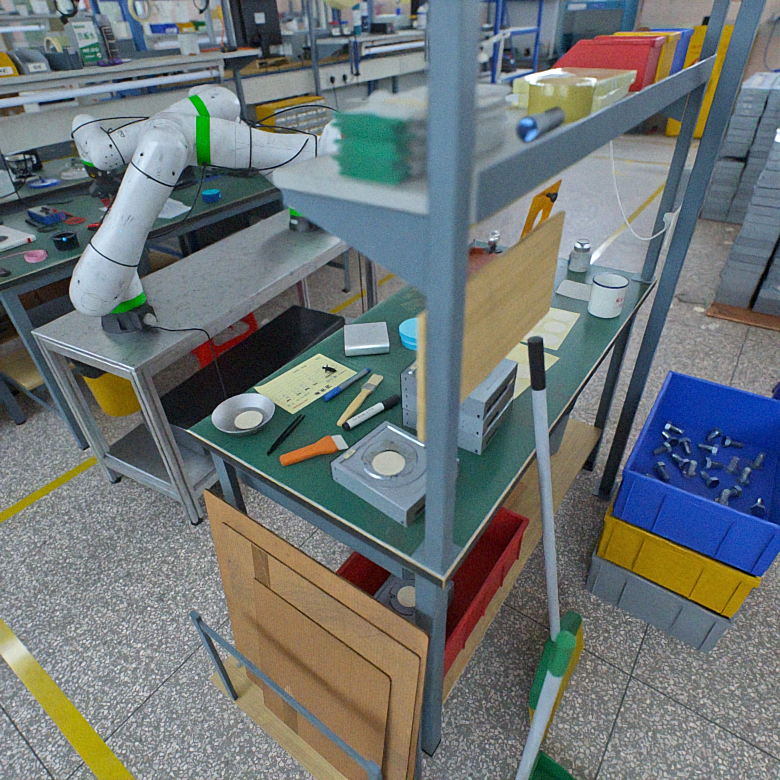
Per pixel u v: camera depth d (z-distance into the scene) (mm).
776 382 2335
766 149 3585
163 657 1443
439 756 1229
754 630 1441
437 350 545
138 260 1336
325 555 1691
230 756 1245
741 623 1458
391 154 510
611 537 1382
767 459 1485
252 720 1307
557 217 761
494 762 1215
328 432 1020
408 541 807
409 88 4424
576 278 1530
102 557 1718
